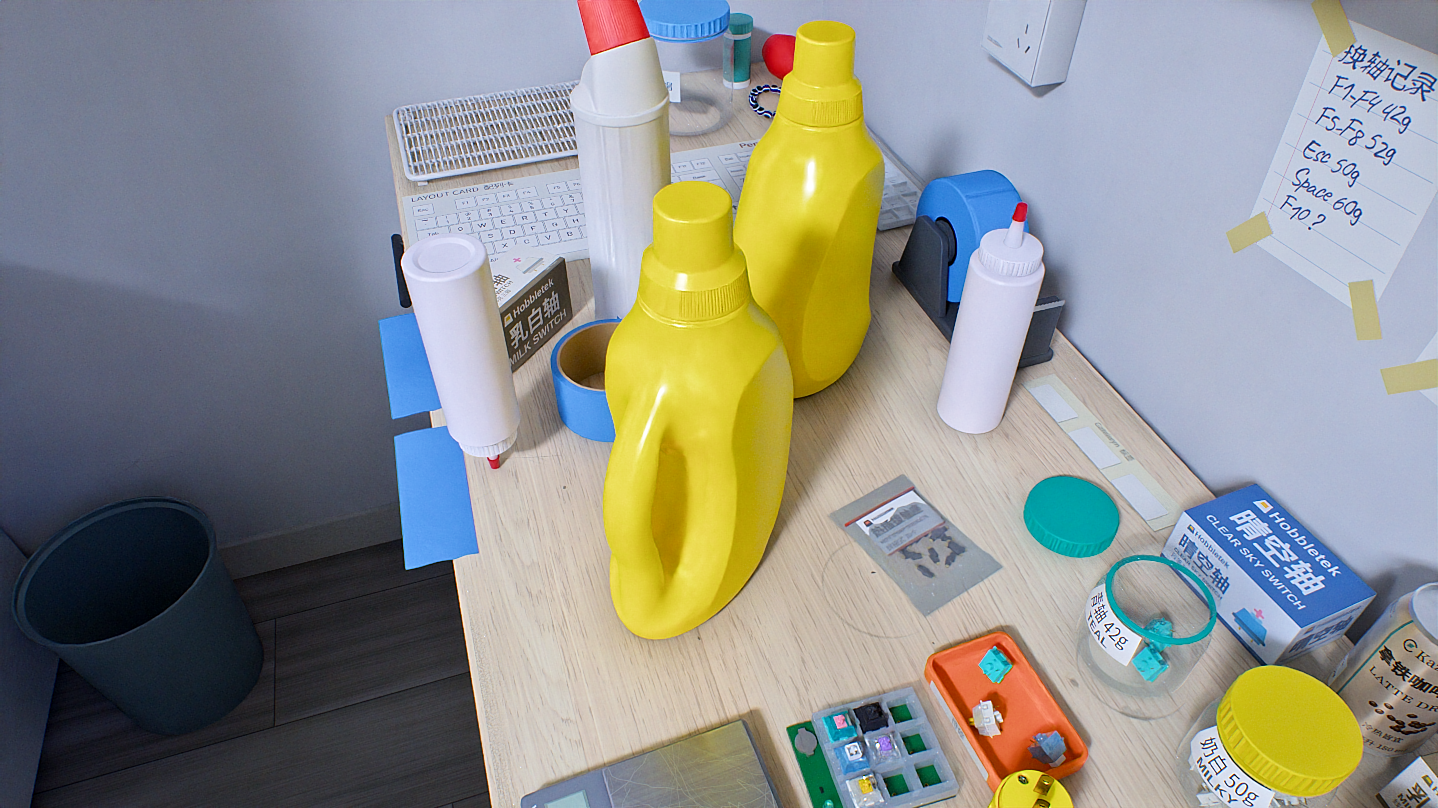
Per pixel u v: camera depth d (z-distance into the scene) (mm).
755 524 571
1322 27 543
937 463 686
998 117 876
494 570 615
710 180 977
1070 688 554
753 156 638
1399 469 560
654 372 470
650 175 664
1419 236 516
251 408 1308
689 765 498
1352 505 597
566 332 795
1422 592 484
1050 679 558
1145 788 510
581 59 1132
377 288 1248
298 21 1002
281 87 1041
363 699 1347
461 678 1373
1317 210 574
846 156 611
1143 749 527
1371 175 535
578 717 539
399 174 985
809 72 586
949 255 765
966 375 673
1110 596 532
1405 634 473
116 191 1056
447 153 1018
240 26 987
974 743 513
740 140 1042
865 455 692
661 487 541
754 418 499
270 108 1052
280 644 1413
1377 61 516
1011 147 867
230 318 1206
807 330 664
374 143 1117
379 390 1359
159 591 1367
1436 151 497
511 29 1081
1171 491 667
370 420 1390
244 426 1324
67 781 1257
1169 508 654
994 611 593
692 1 1006
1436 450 535
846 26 590
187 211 1097
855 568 617
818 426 714
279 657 1396
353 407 1364
